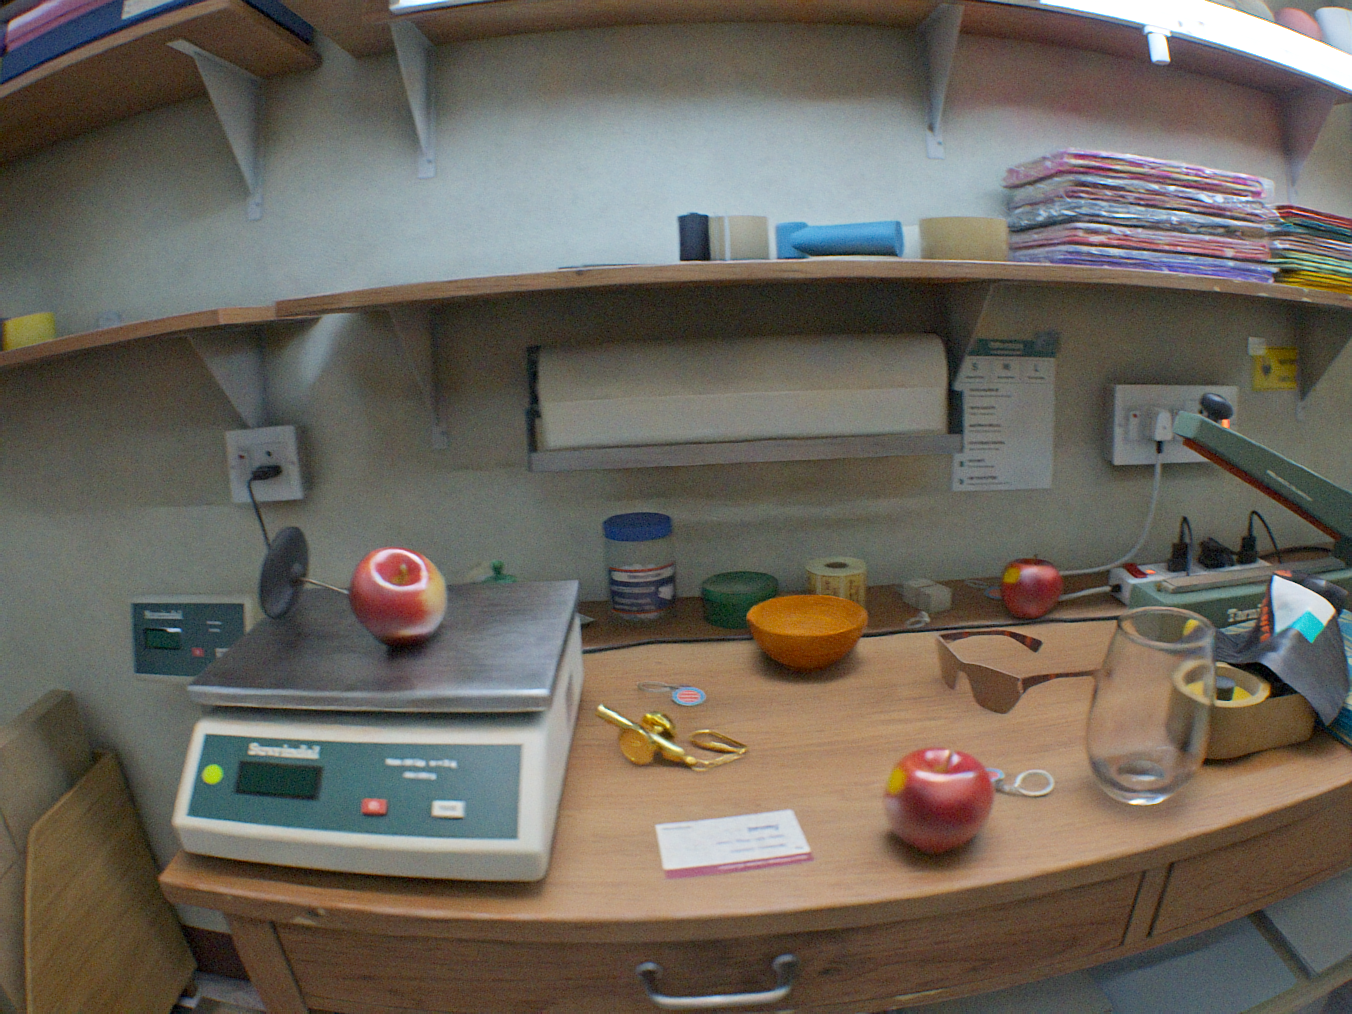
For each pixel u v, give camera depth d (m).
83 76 0.768
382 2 0.752
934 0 0.769
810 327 1.097
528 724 0.596
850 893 0.519
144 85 0.885
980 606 1.028
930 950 0.560
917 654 0.901
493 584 0.826
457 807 0.538
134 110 0.978
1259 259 0.842
